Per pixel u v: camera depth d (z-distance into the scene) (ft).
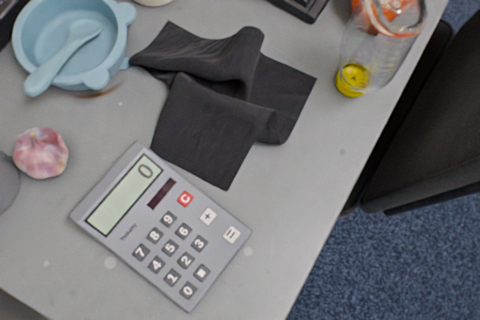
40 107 1.683
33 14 1.657
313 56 1.765
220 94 1.574
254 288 1.517
